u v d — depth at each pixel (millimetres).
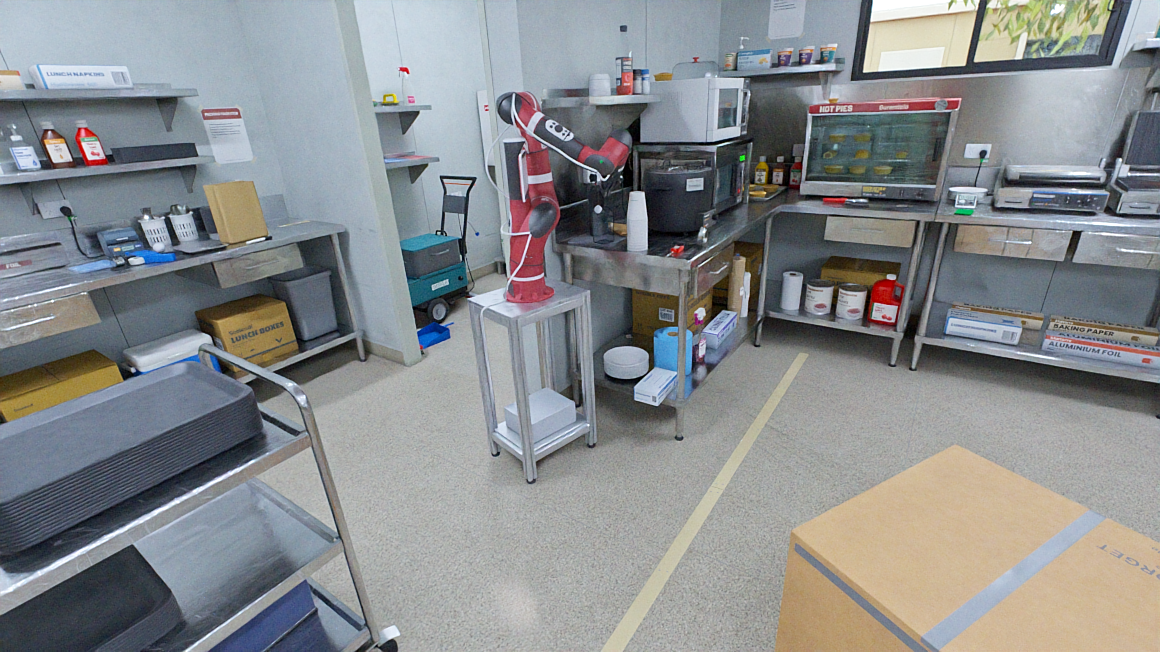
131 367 2638
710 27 3440
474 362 3382
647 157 2908
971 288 3279
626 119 2641
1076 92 2718
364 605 1417
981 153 2976
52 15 2442
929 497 1235
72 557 880
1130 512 1960
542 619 1667
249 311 2926
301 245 3583
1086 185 2468
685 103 2618
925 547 1102
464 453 2491
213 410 1103
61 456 1007
